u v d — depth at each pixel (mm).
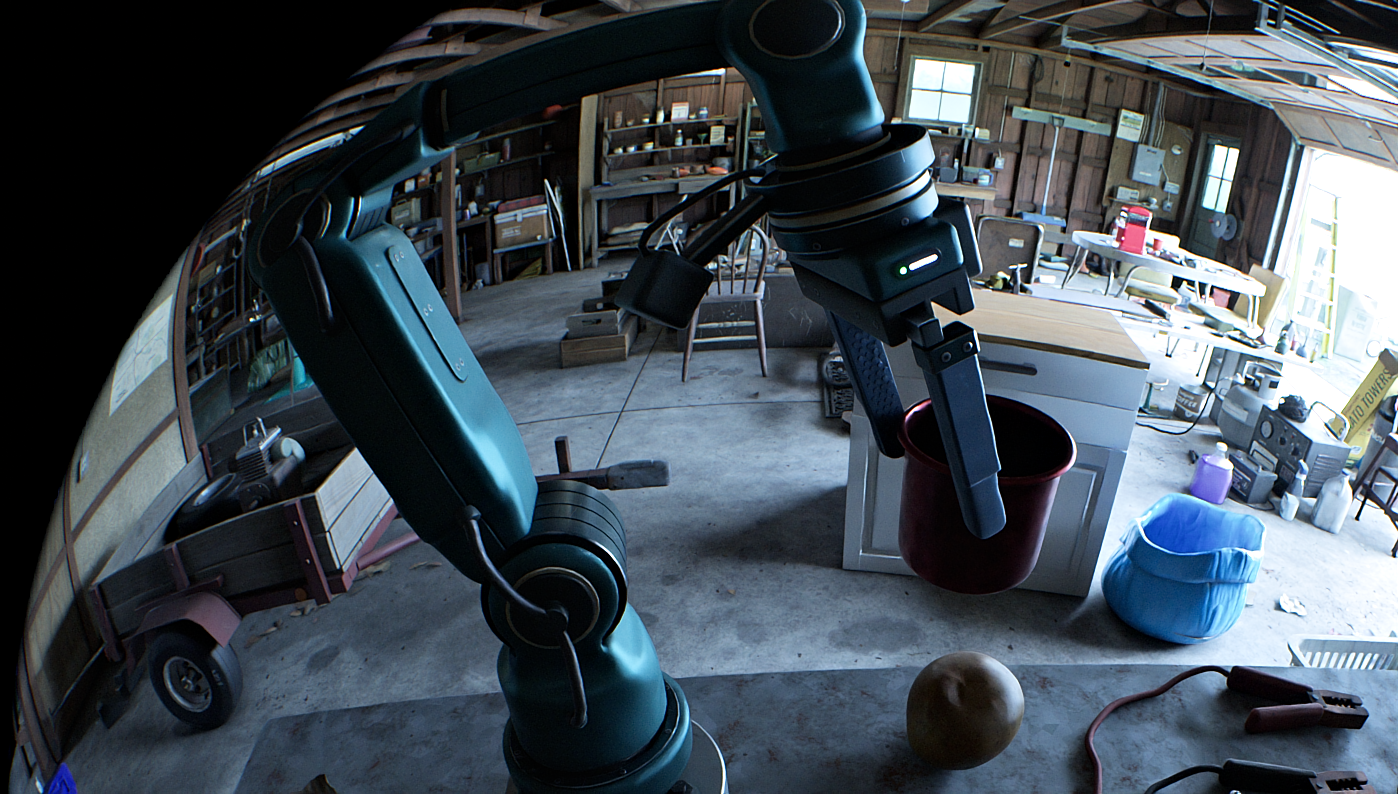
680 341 3597
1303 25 1769
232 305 4271
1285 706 615
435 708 542
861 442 1963
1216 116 5213
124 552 1312
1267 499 3043
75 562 1267
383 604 2014
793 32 144
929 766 556
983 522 331
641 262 204
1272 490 3182
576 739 364
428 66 2335
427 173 4449
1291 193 4591
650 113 4828
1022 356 1758
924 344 243
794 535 2395
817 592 2194
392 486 240
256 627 1905
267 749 491
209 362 4394
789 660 1983
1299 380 4931
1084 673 647
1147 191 6144
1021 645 2128
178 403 1849
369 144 121
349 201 144
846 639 2063
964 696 512
